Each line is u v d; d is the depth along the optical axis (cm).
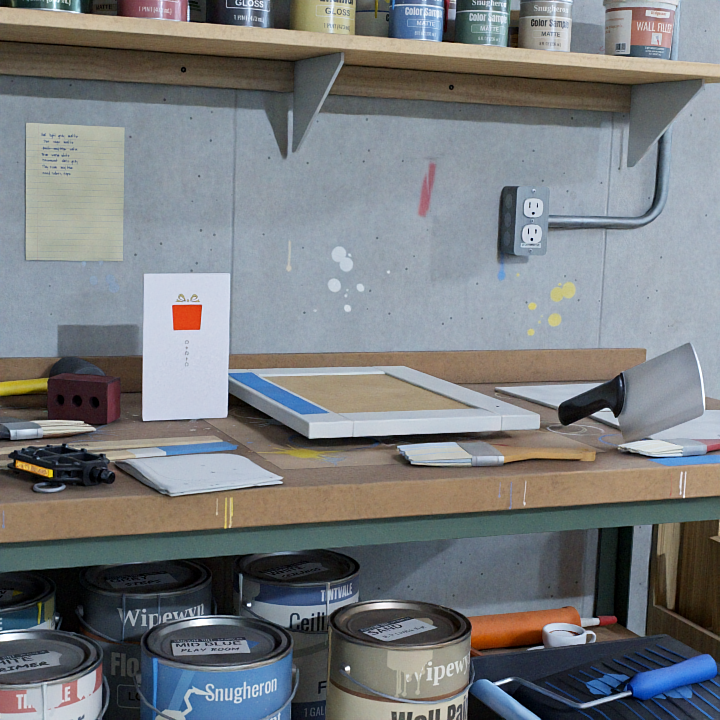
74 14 154.1
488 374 206.0
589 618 212.5
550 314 210.7
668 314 218.9
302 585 170.3
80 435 155.0
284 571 177.0
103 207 182.1
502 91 199.8
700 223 218.7
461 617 160.5
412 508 138.7
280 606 170.9
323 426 148.7
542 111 205.1
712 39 214.7
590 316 213.4
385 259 198.9
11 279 179.1
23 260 179.3
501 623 204.1
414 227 199.9
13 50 173.1
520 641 205.4
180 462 137.3
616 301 214.8
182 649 146.9
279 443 154.5
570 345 212.8
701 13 213.2
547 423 174.0
